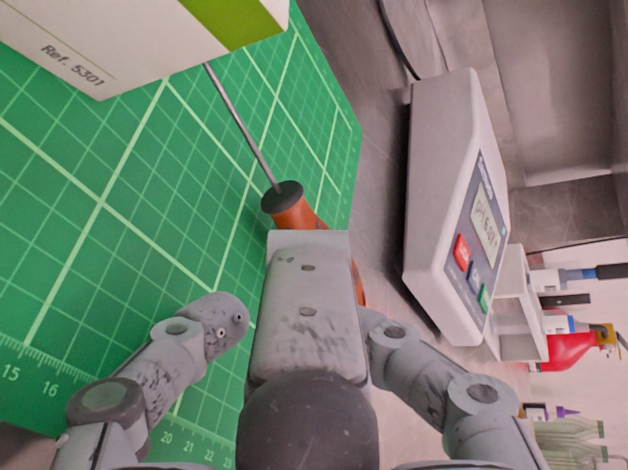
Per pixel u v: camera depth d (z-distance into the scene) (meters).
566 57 0.621
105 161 0.131
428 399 0.108
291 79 0.234
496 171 0.432
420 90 0.413
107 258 0.127
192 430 0.146
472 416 0.097
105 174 0.130
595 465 2.939
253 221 0.189
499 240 0.439
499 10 0.578
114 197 0.132
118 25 0.103
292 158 0.224
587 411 2.099
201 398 0.151
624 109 0.550
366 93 0.338
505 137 0.734
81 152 0.125
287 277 0.073
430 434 0.363
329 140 0.264
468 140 0.362
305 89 0.246
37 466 0.107
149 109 0.148
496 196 0.419
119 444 0.091
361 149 0.314
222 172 0.176
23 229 0.109
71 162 0.122
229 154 0.181
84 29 0.104
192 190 0.160
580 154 0.767
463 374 0.109
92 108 0.129
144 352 0.117
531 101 0.689
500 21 0.590
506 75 0.657
